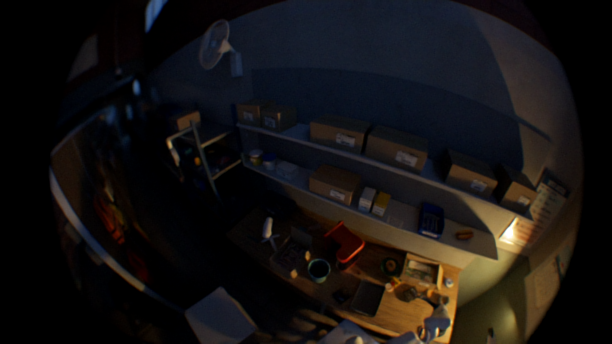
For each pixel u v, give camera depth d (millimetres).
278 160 1574
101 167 1292
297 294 1826
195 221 2605
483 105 600
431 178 757
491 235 829
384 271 1263
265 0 862
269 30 995
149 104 3289
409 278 1152
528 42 249
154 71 2536
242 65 1278
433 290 1069
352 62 883
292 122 1202
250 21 1010
